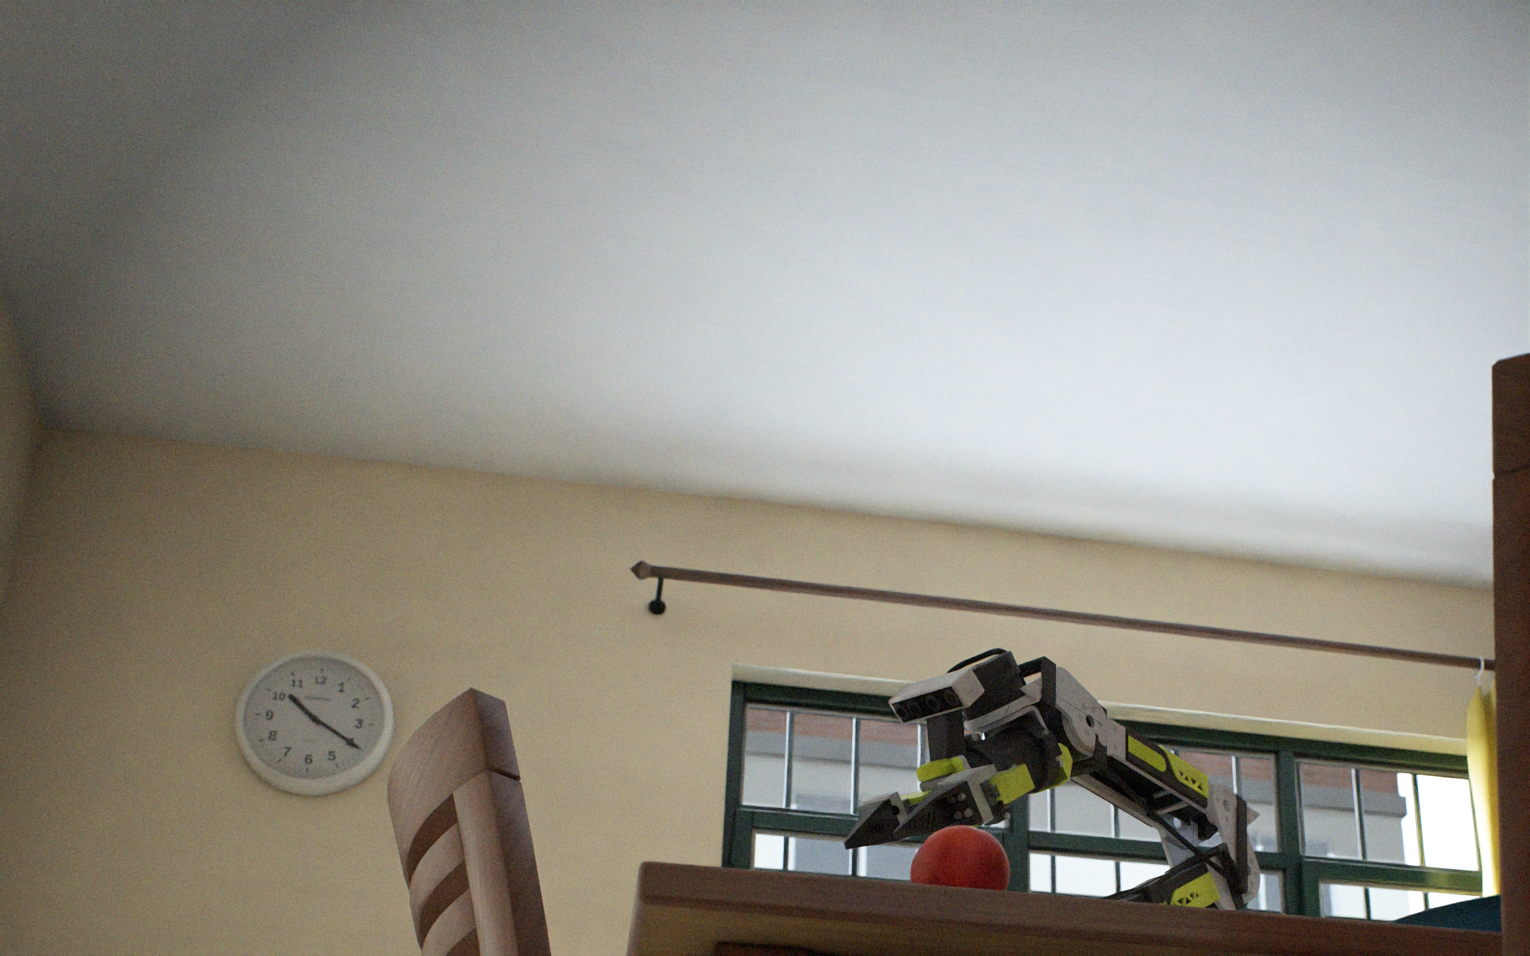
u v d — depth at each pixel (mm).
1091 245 3093
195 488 3513
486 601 3546
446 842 1455
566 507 3652
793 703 3668
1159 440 3561
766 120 2847
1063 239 3081
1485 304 3210
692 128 2860
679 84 2781
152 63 2724
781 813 3538
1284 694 3816
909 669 3667
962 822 1607
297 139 2869
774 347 3324
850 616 3684
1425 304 3213
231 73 2746
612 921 3363
